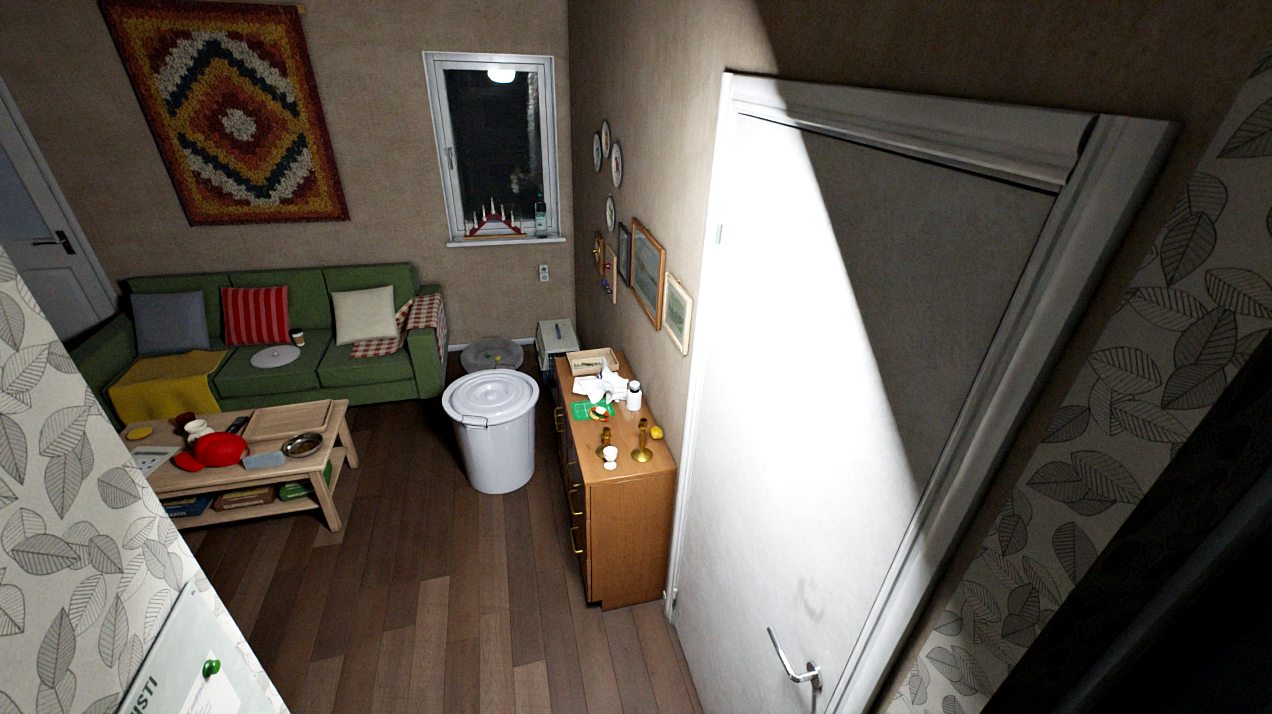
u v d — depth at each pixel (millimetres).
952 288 670
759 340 1200
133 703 558
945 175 663
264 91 2991
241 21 2813
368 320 3351
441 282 3855
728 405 1412
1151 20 443
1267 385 437
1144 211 462
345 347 3294
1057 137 509
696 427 1674
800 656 1163
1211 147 415
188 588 667
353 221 3491
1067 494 553
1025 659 632
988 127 578
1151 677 1661
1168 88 437
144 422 2575
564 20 3220
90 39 2722
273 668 2019
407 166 3406
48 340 510
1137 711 1710
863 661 917
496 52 3213
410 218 3573
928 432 734
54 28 2668
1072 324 523
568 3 3153
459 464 3038
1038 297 551
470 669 2043
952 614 722
